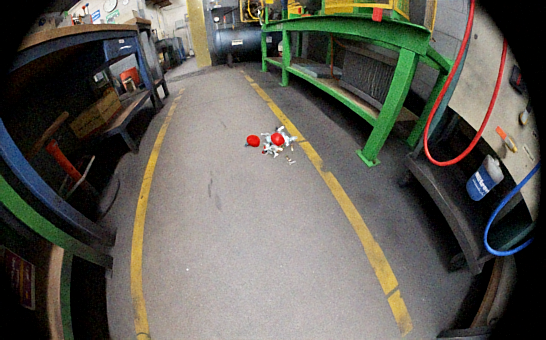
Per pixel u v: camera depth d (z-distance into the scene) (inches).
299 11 33.06
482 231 7.46
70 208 9.22
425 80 21.88
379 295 11.61
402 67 12.47
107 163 28.28
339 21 19.17
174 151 28.91
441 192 13.63
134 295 11.67
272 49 78.26
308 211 19.73
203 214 19.82
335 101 42.86
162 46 96.64
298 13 33.99
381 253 14.91
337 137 30.15
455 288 7.63
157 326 9.76
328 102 42.03
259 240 17.49
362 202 20.04
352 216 18.75
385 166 24.52
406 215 17.74
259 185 22.77
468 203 11.33
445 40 10.38
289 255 16.17
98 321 7.14
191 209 20.31
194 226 18.65
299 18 28.09
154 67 75.46
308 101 41.99
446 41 10.29
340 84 31.25
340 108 39.57
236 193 21.96
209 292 13.41
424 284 10.52
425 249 13.64
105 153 31.43
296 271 14.92
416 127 25.39
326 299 12.54
